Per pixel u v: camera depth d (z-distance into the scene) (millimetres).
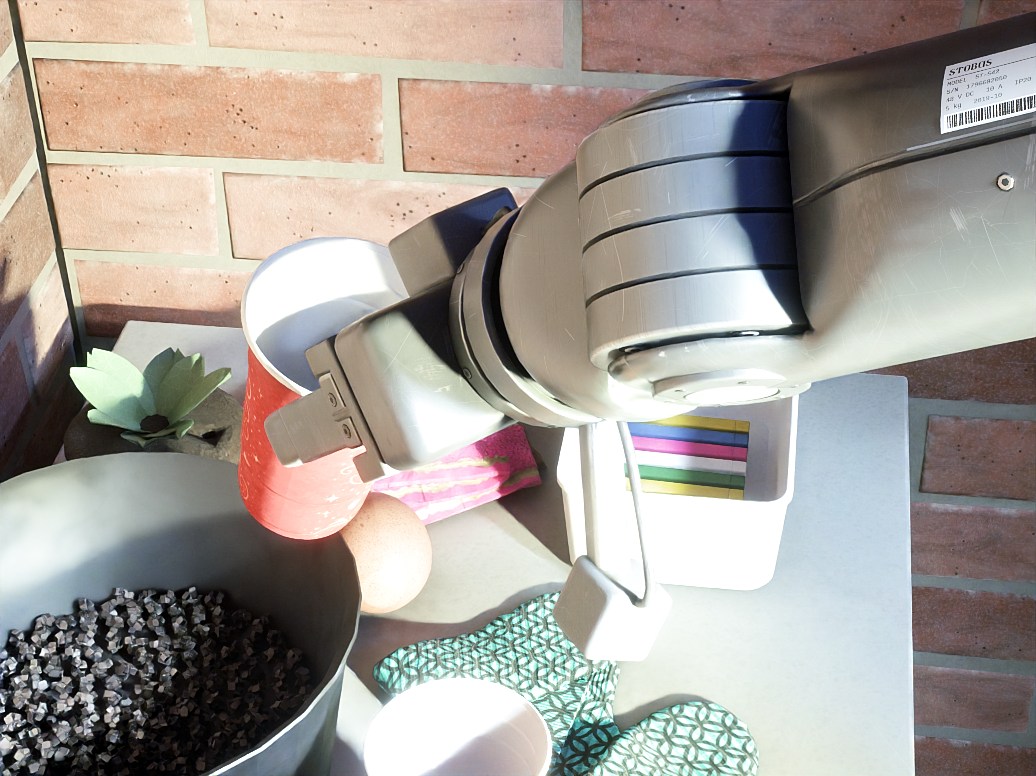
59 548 975
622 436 569
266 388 707
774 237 481
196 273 1291
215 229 1268
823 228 467
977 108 435
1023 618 1367
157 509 978
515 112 1181
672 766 958
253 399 725
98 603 993
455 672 989
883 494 1127
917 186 442
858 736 981
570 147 1190
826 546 1093
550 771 956
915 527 1330
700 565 1053
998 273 440
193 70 1197
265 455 738
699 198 483
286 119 1207
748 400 521
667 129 488
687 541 1042
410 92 1183
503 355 564
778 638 1037
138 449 1029
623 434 569
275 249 1268
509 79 1171
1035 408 1259
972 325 457
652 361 492
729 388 500
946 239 441
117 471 970
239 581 980
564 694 995
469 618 1053
